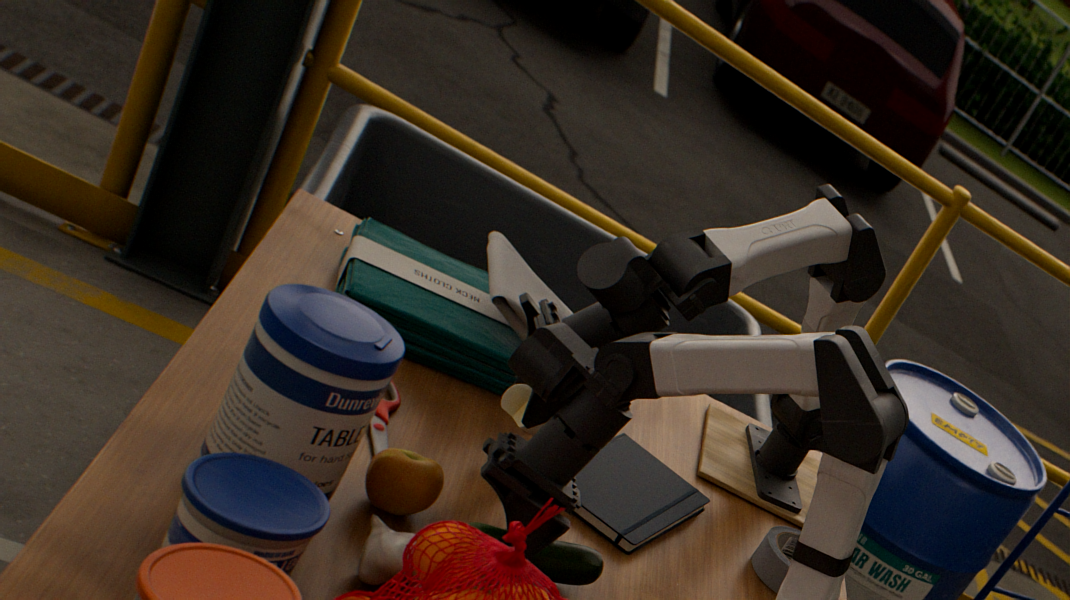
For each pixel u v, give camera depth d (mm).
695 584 1592
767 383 1268
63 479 2336
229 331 1444
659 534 1624
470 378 1638
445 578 1094
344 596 1146
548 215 2596
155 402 1295
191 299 2916
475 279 1722
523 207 2579
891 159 3022
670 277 1481
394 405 1495
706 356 1274
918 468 2808
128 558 1133
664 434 1837
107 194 2841
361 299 1543
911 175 3049
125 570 1122
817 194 1614
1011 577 7347
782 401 1841
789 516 1851
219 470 1132
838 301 1673
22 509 2242
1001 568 3331
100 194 2840
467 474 1491
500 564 1101
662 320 1483
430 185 2526
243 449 1223
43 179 2812
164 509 1196
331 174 2154
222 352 1410
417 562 1128
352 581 1257
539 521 1097
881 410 1248
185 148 2831
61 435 2411
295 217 1700
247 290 1520
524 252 2625
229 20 2708
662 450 1799
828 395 1234
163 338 2765
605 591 1474
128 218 2872
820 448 1269
